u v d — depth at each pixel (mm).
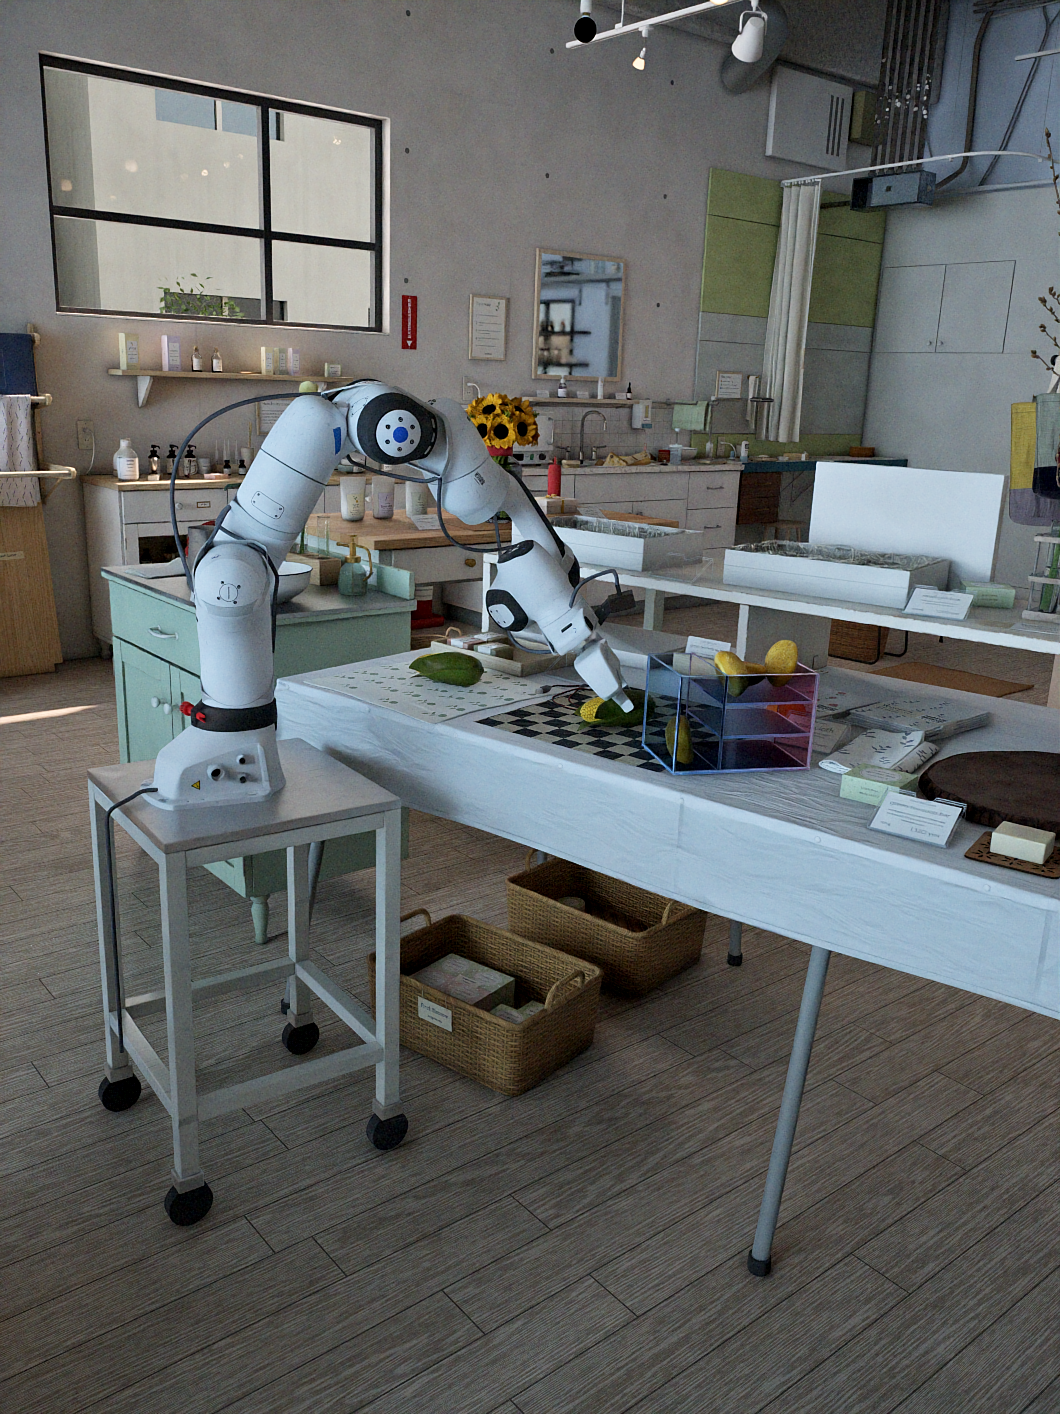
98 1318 1642
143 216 5139
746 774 1771
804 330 7514
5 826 3377
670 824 1702
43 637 5061
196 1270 1736
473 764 1938
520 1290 1720
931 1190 1969
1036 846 1456
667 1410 1527
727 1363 1604
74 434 5101
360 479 4096
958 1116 2174
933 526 2248
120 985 2037
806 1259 1802
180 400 5359
